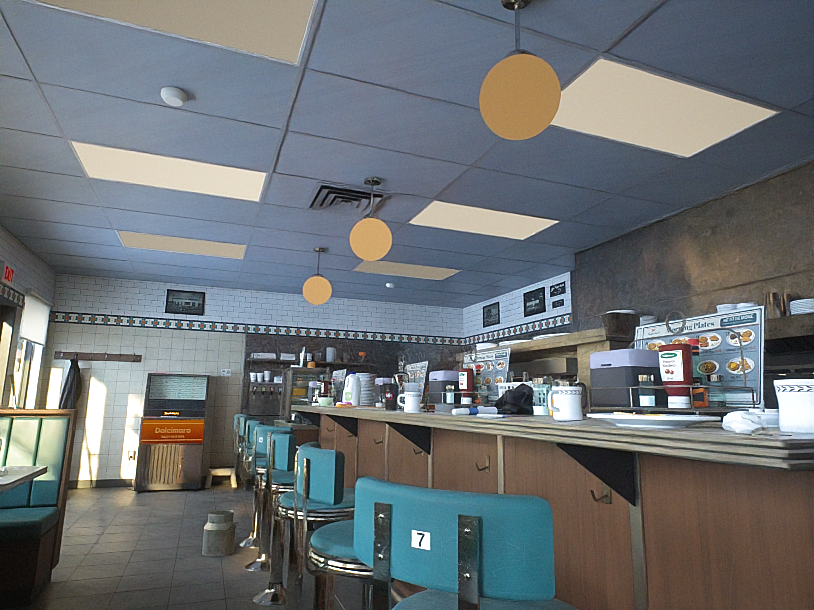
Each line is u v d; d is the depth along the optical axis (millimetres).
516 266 6112
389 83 2640
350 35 2298
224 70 2558
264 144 3293
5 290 5155
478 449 2006
